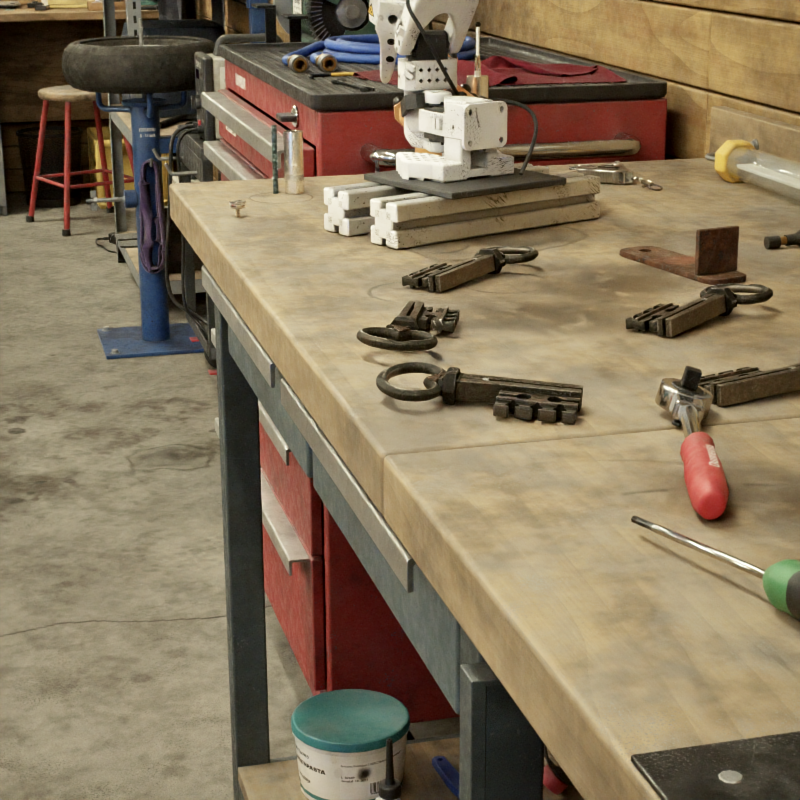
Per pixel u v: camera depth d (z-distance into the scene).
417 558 0.874
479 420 0.992
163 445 3.718
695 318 1.189
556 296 1.295
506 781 0.947
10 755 2.383
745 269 1.384
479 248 1.471
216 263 1.505
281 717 2.489
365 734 1.846
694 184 1.787
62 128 6.676
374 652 2.154
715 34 1.975
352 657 2.148
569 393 1.003
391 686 2.175
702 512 0.823
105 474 3.534
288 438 1.475
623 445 0.946
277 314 1.244
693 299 1.283
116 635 2.767
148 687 2.585
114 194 5.489
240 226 1.573
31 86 6.696
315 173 1.995
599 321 1.216
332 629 2.129
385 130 1.961
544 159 1.957
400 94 1.949
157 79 4.181
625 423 0.985
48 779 2.318
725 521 0.831
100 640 2.748
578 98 2.008
